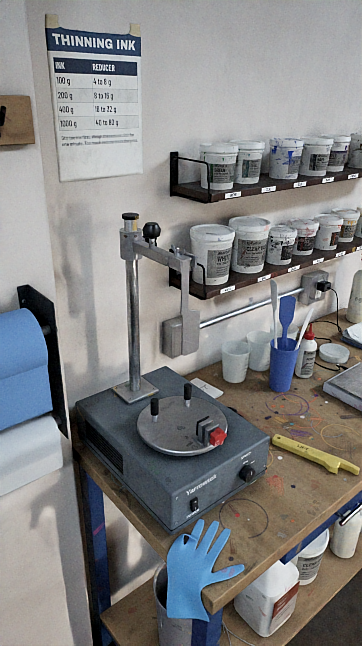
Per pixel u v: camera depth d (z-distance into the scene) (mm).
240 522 994
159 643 1446
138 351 1132
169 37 1052
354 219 1602
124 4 963
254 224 1302
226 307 1513
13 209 805
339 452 1193
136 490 1009
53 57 913
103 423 1077
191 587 869
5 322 766
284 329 1405
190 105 1152
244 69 1217
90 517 1328
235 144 1148
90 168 1042
